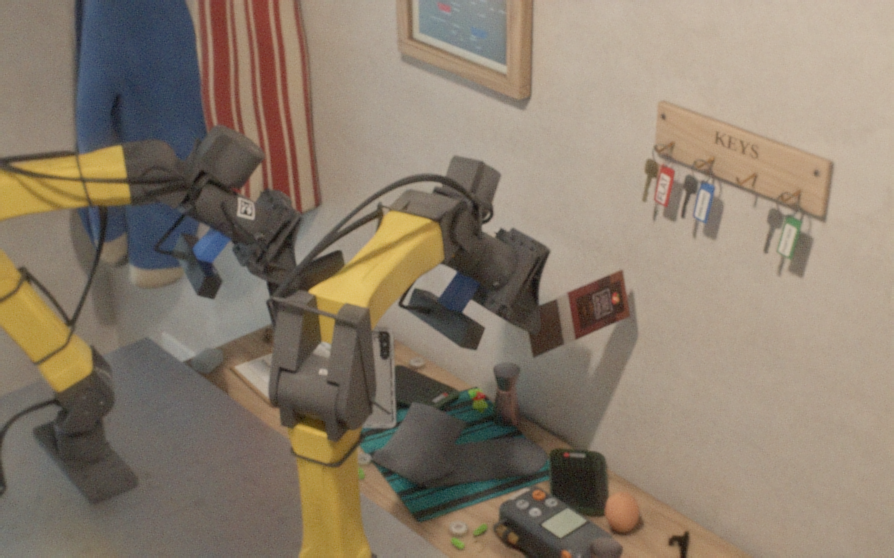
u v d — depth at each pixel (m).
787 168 1.579
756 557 1.848
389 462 1.969
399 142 2.128
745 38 1.578
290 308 1.396
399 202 1.551
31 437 2.007
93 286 3.079
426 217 1.519
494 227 2.025
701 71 1.641
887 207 1.513
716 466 1.846
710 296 1.750
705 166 1.668
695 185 1.659
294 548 1.795
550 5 1.789
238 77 2.167
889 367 1.583
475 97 1.959
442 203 1.545
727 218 1.686
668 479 1.926
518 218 1.978
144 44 2.486
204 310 2.806
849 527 1.709
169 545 1.803
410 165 2.127
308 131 2.274
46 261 2.977
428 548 1.793
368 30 2.092
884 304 1.559
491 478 1.959
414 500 1.922
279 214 1.840
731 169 1.640
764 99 1.586
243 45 2.160
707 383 1.806
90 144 2.484
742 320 1.724
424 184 2.116
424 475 1.944
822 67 1.515
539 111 1.871
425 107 2.051
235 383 2.178
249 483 1.911
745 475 1.811
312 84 2.251
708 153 1.658
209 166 1.775
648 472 1.952
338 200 2.308
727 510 1.859
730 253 1.701
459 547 1.835
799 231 1.575
